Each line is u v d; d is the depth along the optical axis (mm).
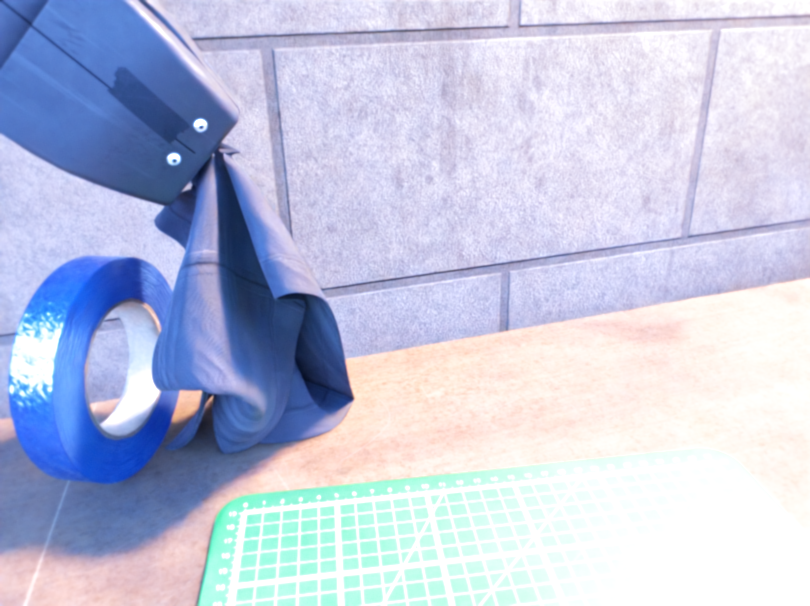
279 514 352
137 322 407
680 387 462
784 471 377
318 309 381
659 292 700
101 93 286
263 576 314
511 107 568
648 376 477
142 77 287
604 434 414
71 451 329
